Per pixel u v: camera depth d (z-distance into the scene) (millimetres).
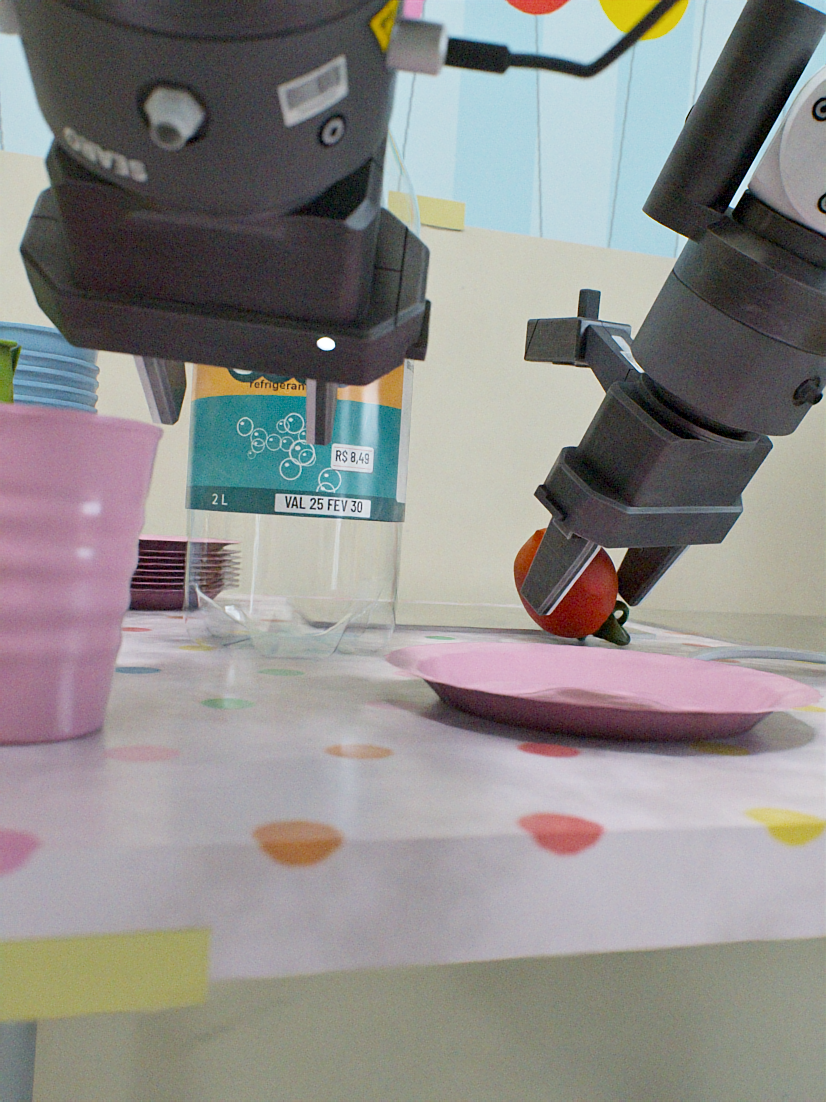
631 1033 923
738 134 402
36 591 236
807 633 685
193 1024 803
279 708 308
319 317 276
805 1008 979
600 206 876
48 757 231
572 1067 906
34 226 282
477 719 310
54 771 219
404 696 344
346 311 273
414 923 188
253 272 262
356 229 246
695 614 809
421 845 188
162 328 282
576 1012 905
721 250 408
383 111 228
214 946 177
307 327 278
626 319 889
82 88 200
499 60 216
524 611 727
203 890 176
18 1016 167
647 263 893
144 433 251
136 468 252
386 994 850
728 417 427
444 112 831
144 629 498
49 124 222
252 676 368
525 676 397
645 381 468
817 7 932
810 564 958
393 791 219
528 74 851
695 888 206
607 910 200
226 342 285
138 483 254
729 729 297
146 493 262
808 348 409
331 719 296
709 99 404
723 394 422
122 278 268
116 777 217
